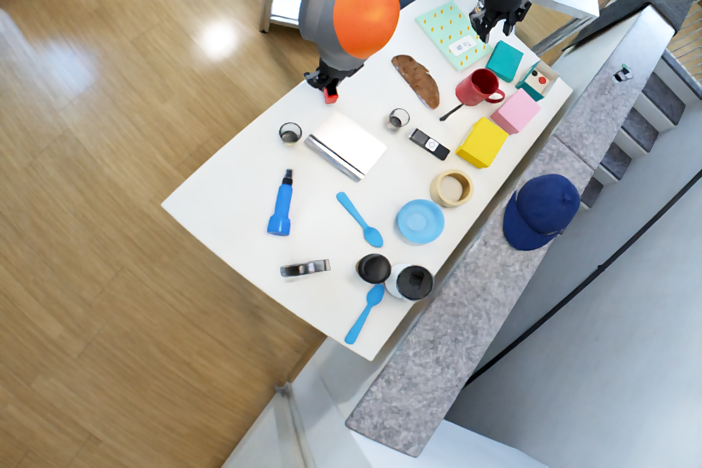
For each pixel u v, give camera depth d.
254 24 1.442
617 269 2.302
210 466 0.754
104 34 1.024
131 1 1.118
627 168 3.231
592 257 2.567
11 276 0.588
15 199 0.673
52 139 0.817
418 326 0.779
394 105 0.997
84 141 0.898
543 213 0.999
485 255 0.939
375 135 0.940
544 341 2.160
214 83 1.277
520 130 1.143
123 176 0.965
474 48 1.198
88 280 0.771
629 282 2.140
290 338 1.139
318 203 0.801
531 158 1.212
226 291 1.069
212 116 1.239
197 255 1.051
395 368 0.710
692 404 1.297
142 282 0.894
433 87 1.071
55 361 0.588
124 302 0.828
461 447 1.007
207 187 0.663
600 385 1.647
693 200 2.356
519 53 1.280
